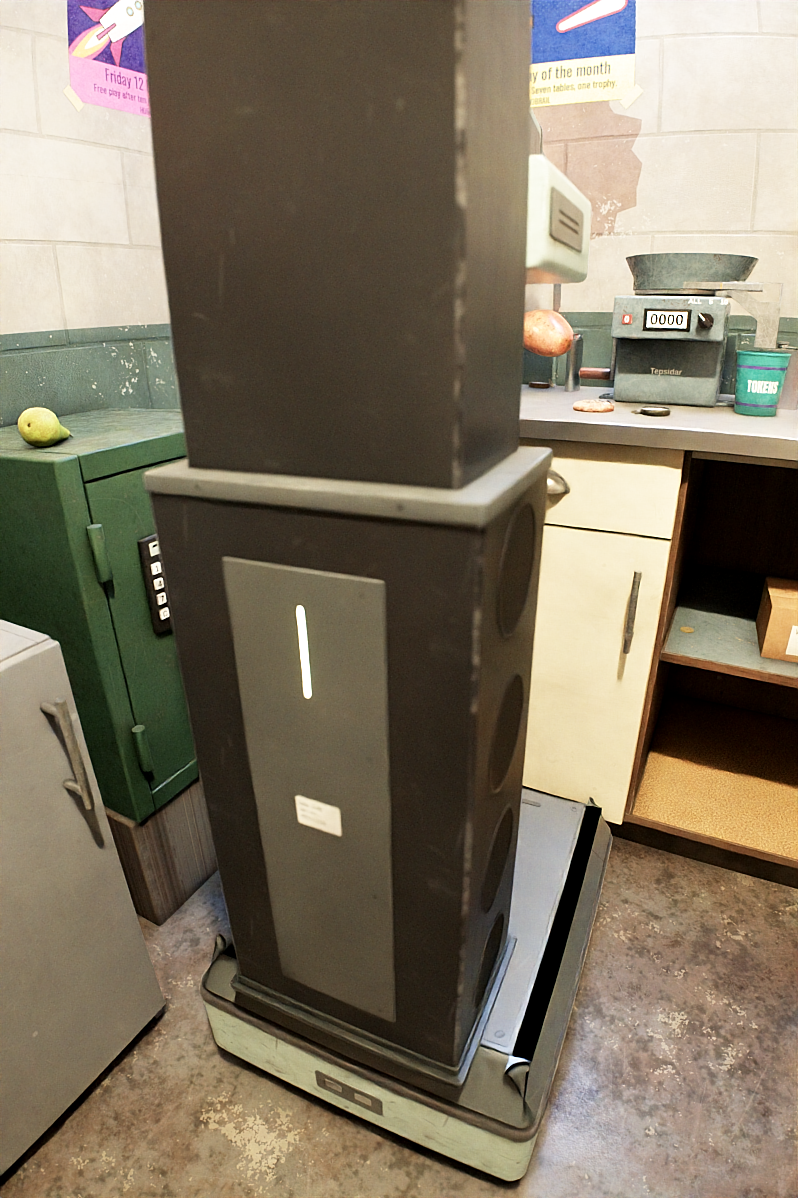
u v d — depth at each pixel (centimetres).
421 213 37.6
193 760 117.5
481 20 34.5
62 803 75.9
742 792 132.6
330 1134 84.6
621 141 128.3
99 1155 80.5
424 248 38.4
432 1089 72.2
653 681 115.4
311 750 56.1
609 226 136.4
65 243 121.6
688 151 123.1
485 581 43.8
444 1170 79.7
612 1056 93.5
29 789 71.4
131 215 133.4
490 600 45.9
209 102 40.1
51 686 72.0
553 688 123.8
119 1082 90.8
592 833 102.1
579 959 88.4
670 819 126.5
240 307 45.3
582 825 103.8
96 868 82.3
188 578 54.8
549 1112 86.3
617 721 119.7
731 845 119.6
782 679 105.4
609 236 137.3
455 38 32.8
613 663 115.8
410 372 41.9
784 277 123.9
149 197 136.3
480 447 46.4
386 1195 76.9
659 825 125.9
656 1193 74.5
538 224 50.7
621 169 130.6
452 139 35.2
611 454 102.4
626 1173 77.5
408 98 35.2
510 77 40.5
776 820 124.2
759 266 125.4
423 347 40.9
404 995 65.1
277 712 56.1
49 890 76.0
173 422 110.5
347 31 34.9
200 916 120.9
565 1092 88.9
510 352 49.7
